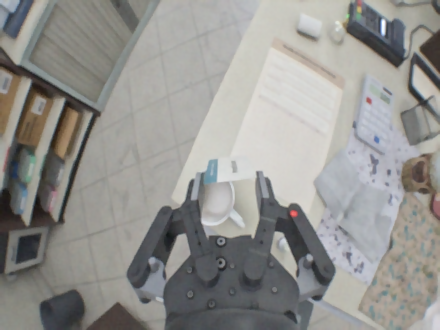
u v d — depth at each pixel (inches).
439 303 35.10
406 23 15.76
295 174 15.69
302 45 16.63
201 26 49.61
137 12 46.35
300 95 16.21
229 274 4.10
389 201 14.49
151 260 4.34
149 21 51.57
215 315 2.52
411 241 13.83
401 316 13.18
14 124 25.47
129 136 48.66
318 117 15.90
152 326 43.75
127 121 49.12
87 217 48.01
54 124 35.79
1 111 23.67
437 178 9.90
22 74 23.87
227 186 15.87
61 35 29.25
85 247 47.34
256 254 4.09
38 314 37.17
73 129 45.00
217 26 49.15
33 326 33.16
